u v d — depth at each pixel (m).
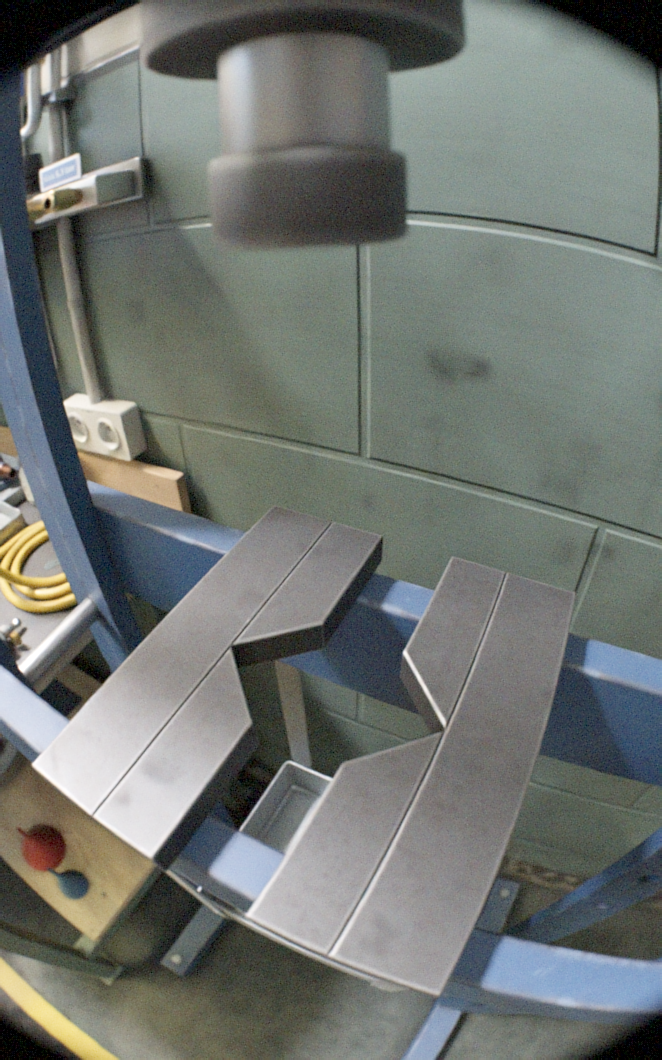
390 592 0.322
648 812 0.654
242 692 0.242
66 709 1.203
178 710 0.234
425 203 0.353
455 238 0.362
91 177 0.389
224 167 0.095
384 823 0.188
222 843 0.201
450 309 0.403
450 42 0.073
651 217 0.271
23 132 0.388
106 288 0.557
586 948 0.818
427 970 0.137
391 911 0.158
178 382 0.596
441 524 0.542
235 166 0.094
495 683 0.239
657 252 0.286
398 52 0.085
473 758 0.209
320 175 0.092
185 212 0.449
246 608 0.285
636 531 0.432
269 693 0.941
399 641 0.324
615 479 0.417
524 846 0.889
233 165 0.094
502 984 0.141
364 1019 0.755
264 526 0.341
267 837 0.558
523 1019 0.701
